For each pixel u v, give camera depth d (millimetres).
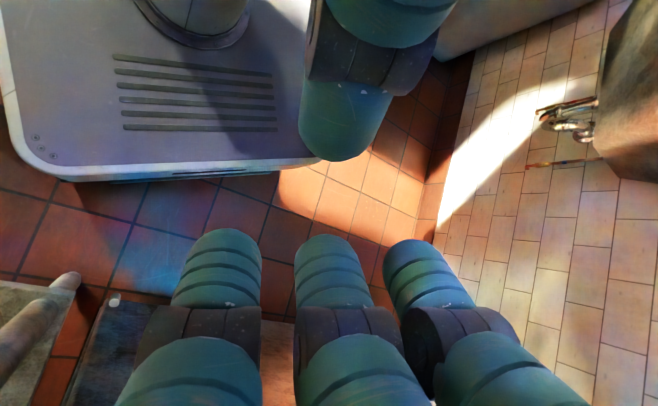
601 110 672
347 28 70
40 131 424
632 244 715
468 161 1168
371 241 1135
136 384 54
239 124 576
